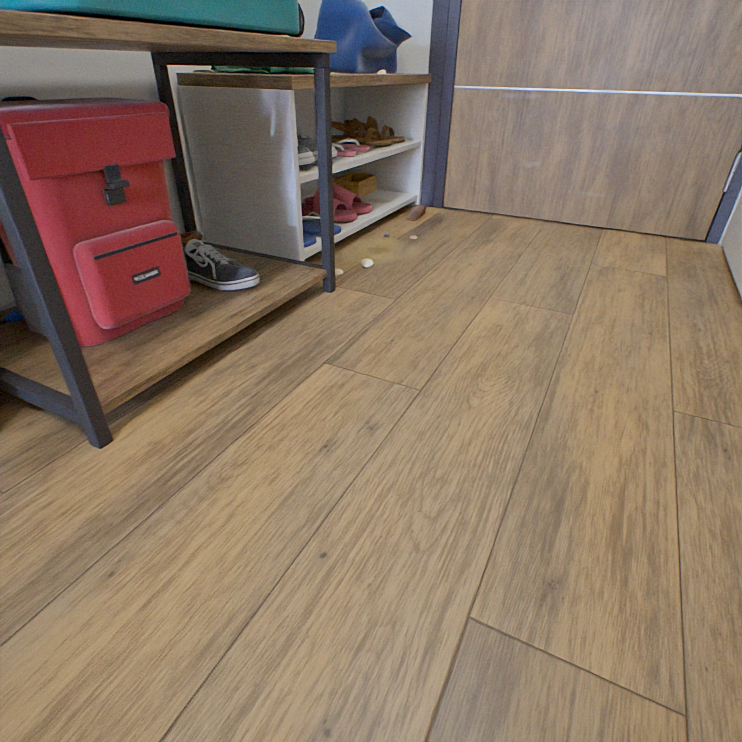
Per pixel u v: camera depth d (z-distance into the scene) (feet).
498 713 1.383
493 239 5.223
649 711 1.393
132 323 2.881
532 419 2.547
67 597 1.666
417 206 6.031
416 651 1.527
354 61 4.832
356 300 3.813
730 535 1.926
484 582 1.736
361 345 3.199
